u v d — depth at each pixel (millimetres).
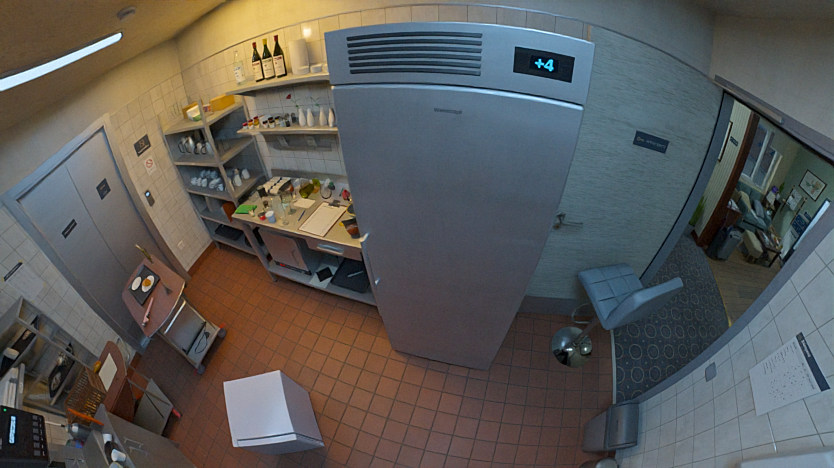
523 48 537
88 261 975
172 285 1413
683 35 702
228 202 2193
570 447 1267
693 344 1587
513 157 735
